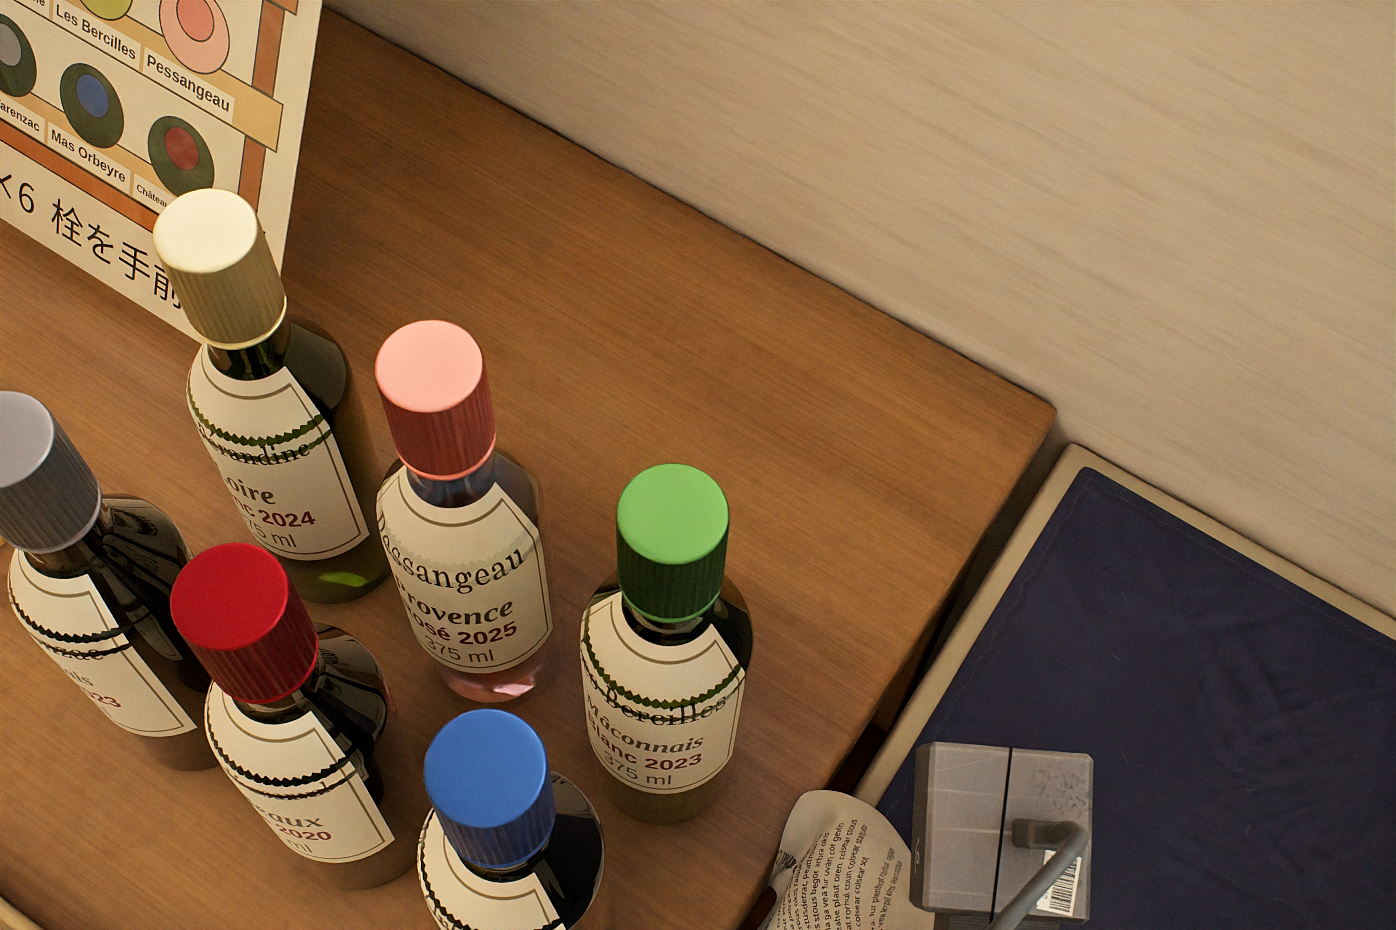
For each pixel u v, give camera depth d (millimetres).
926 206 696
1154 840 669
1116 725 692
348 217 783
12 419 454
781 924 624
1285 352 636
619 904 630
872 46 636
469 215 786
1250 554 734
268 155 648
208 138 660
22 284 759
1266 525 733
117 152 690
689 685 510
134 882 628
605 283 770
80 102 687
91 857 632
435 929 623
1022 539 734
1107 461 756
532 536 544
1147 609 719
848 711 671
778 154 729
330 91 821
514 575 550
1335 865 666
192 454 719
